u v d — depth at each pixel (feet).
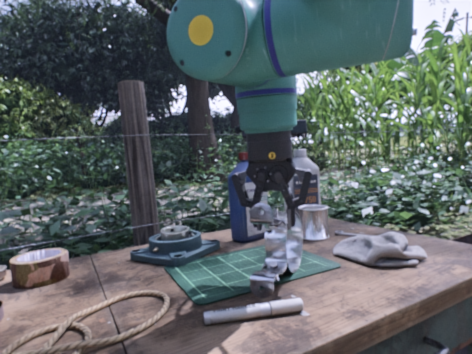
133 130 3.263
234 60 1.116
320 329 1.360
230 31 1.081
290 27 1.101
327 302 1.597
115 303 1.739
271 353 1.219
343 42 1.075
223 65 1.122
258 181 1.779
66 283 2.081
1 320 1.626
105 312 1.641
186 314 1.566
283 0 1.106
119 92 3.281
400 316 1.491
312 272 1.975
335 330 1.346
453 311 1.919
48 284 2.068
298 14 1.081
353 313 1.475
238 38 1.082
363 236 2.264
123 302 1.741
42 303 1.798
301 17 1.079
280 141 1.674
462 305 1.966
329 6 1.014
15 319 1.627
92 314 1.628
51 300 1.831
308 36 1.094
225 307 1.612
